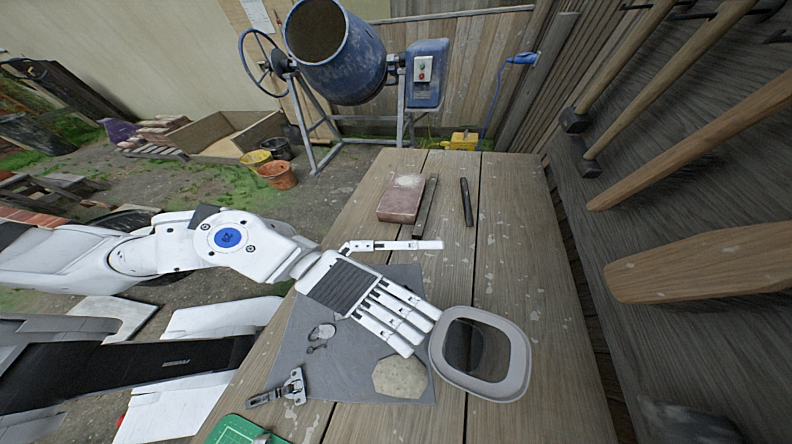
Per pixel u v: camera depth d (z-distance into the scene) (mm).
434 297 439
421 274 476
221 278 1430
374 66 1341
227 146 2623
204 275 1459
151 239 269
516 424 304
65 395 364
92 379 396
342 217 624
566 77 964
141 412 700
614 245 372
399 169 768
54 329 360
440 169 746
